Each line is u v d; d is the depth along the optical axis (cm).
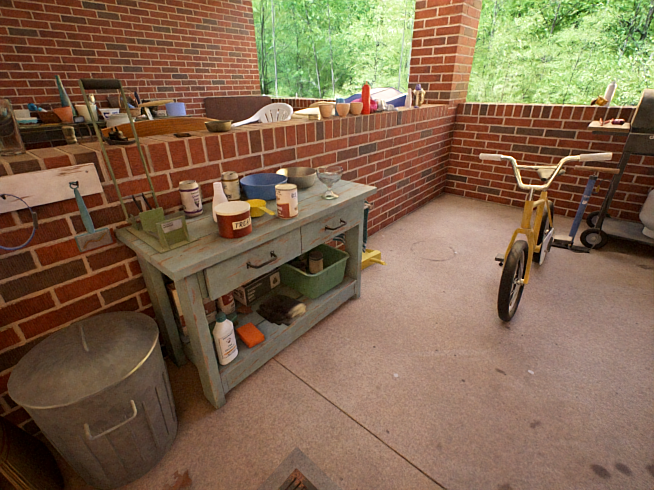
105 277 109.1
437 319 157.0
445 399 117.4
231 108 441.2
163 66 383.1
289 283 159.3
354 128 190.0
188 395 120.1
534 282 185.0
